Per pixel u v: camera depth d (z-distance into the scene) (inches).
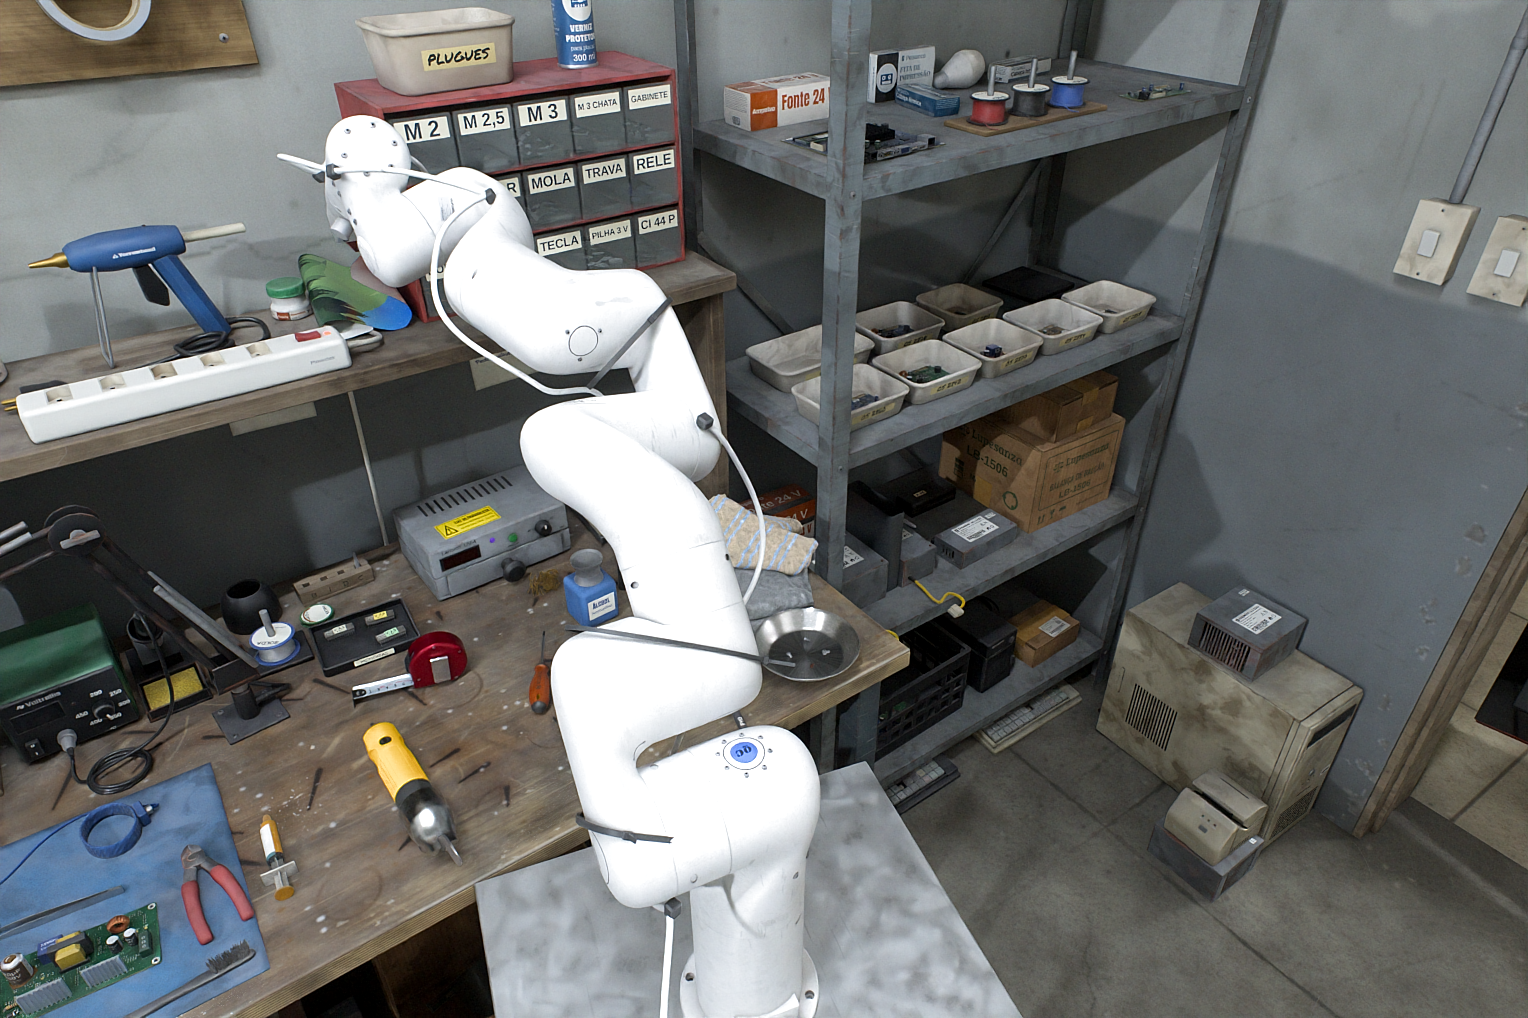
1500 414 63.90
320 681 50.82
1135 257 81.36
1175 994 71.91
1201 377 80.06
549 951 37.39
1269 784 77.92
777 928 31.17
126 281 48.56
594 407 30.76
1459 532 68.22
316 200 51.70
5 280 45.92
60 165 45.15
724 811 27.91
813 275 73.54
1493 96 58.30
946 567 78.38
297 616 55.05
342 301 48.51
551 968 36.84
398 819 43.70
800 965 34.07
